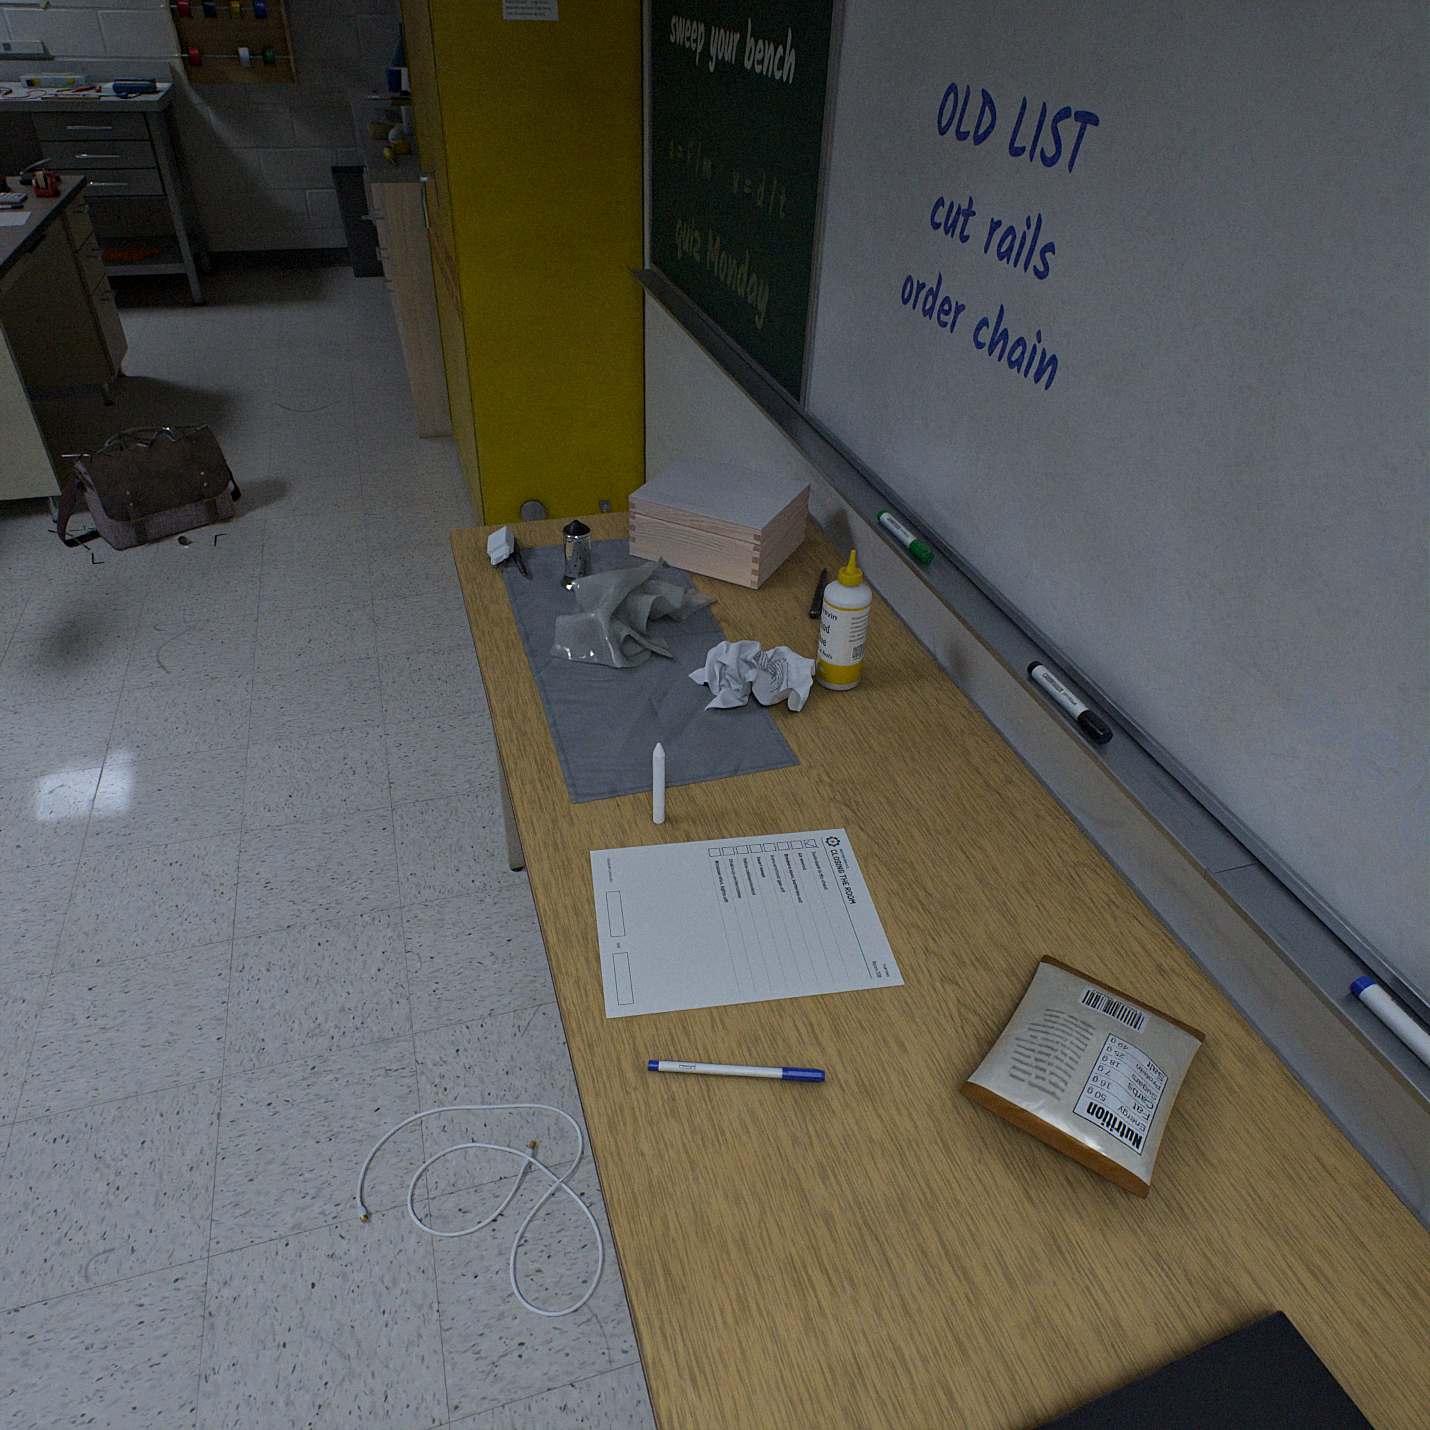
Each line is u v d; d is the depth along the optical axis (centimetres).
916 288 132.3
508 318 260.6
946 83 118.8
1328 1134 85.4
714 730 127.0
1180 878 103.2
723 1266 75.3
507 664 137.4
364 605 291.1
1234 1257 77.0
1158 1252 77.1
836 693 134.4
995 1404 68.6
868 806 116.6
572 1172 158.3
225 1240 148.4
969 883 107.4
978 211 116.6
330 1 521.0
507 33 226.0
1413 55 67.2
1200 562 92.1
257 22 515.6
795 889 105.8
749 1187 80.2
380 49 538.5
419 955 191.2
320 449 378.9
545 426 279.7
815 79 150.9
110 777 228.7
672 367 253.0
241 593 294.3
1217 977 100.3
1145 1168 77.7
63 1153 158.2
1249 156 80.5
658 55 220.9
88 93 475.6
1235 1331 70.7
